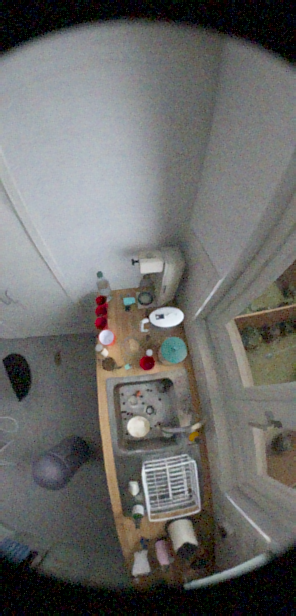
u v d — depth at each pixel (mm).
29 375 1562
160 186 521
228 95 146
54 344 1818
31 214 521
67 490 859
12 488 698
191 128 304
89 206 564
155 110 253
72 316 1449
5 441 1060
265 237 326
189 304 849
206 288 625
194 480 445
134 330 982
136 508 379
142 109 249
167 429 436
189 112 252
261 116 121
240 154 245
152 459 581
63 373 1631
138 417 811
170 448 609
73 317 1471
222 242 464
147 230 723
